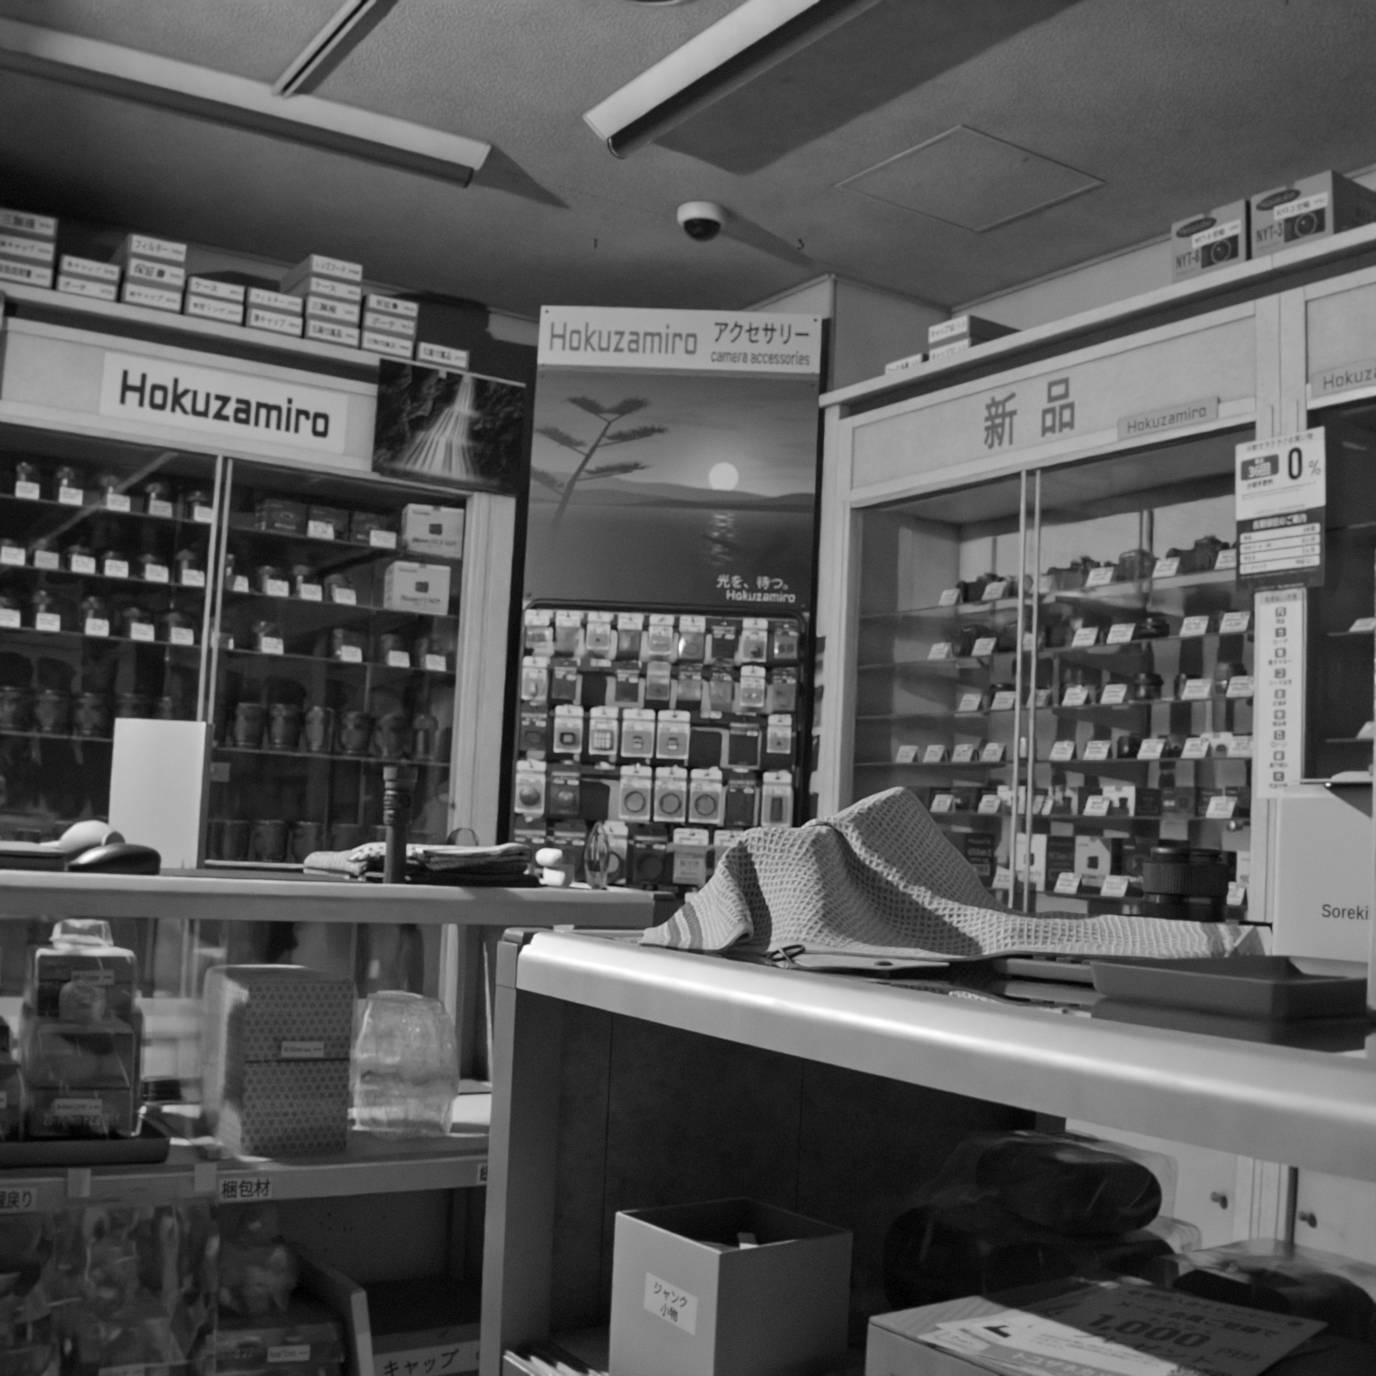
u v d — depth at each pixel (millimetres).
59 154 3679
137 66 3161
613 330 4317
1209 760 3296
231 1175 1722
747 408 4286
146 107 3231
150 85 3202
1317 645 2963
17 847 1709
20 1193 1595
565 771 4099
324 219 4084
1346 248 2908
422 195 3903
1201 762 3385
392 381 4073
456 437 4166
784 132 3456
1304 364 2990
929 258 4185
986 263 4196
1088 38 2946
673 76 3154
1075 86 3148
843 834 1247
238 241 4262
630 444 4289
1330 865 1025
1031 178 3617
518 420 4269
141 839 2028
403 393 4088
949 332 3952
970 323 3899
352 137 3451
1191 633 3257
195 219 4102
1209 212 3281
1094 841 3549
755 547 4252
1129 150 3433
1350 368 2896
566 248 4243
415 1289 2328
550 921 1956
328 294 4018
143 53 3143
